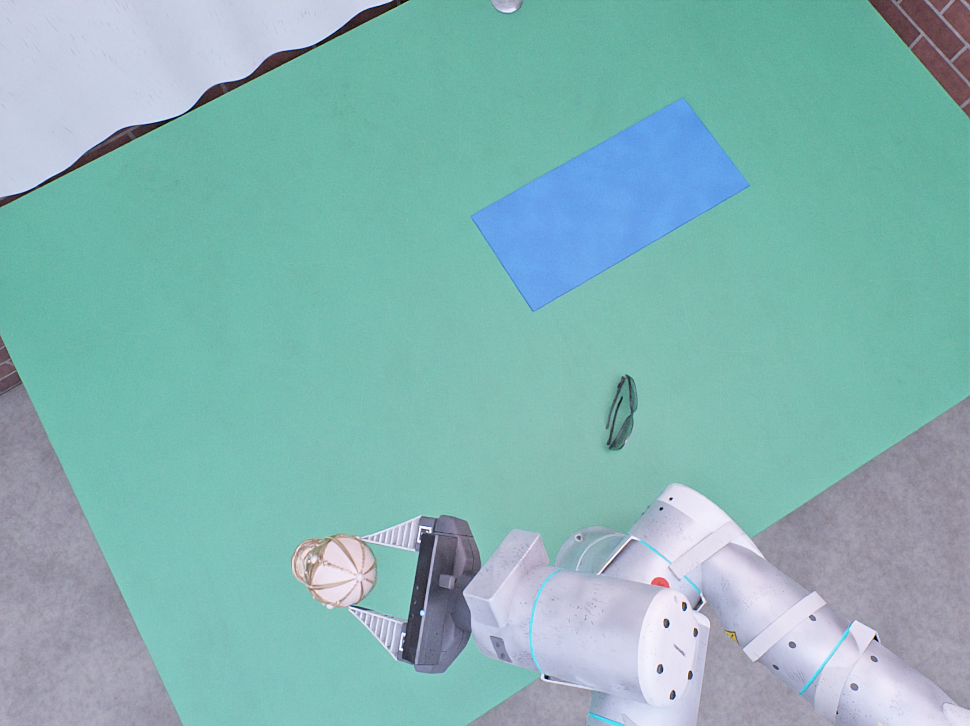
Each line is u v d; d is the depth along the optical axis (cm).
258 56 154.3
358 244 146.5
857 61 156.6
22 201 148.6
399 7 159.7
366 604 130.2
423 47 157.3
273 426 137.7
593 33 158.2
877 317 143.0
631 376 140.1
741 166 150.7
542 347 141.5
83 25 125.1
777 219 147.9
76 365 140.5
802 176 150.2
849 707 80.6
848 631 84.0
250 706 126.2
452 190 149.4
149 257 145.8
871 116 153.5
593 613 64.0
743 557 90.3
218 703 126.3
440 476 135.6
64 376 140.0
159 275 144.9
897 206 148.6
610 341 141.8
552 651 65.6
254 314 143.0
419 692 126.7
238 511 134.0
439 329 142.3
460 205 148.6
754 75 155.8
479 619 69.6
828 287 144.5
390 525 133.4
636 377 140.1
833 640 83.0
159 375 140.1
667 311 143.2
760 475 135.7
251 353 141.1
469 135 152.3
